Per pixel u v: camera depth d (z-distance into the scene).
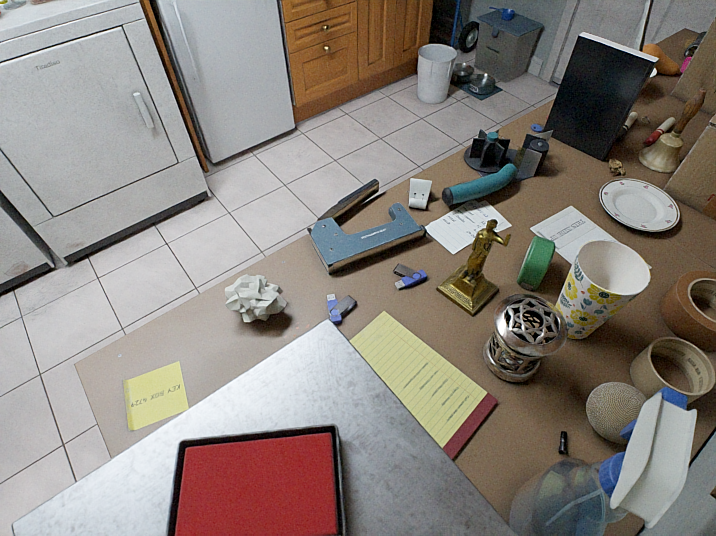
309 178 2.151
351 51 2.270
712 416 0.546
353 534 0.266
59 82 1.352
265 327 0.637
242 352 0.612
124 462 0.294
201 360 0.605
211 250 1.864
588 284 0.519
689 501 0.436
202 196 2.013
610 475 0.310
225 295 0.627
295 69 2.128
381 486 0.283
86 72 1.383
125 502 0.278
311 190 2.095
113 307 1.686
